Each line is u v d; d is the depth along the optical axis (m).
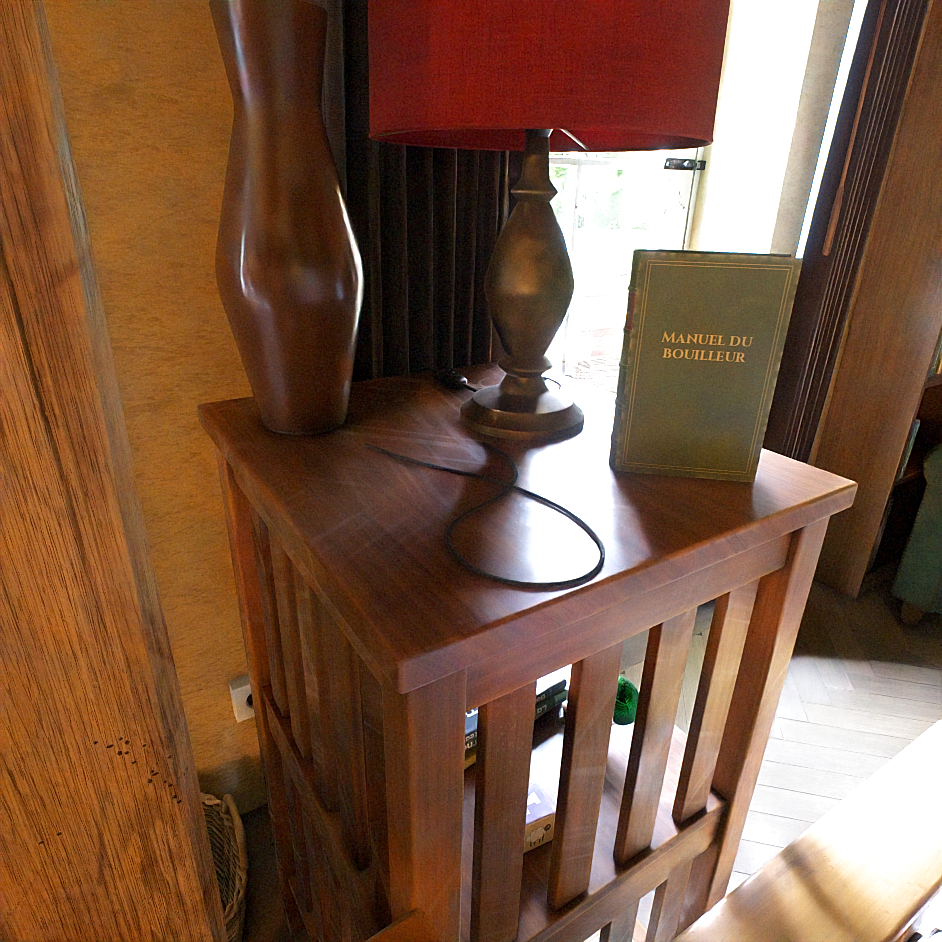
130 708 0.304
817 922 0.614
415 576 0.459
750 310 0.560
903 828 0.707
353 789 0.641
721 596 0.630
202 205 0.950
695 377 0.590
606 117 0.507
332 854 0.760
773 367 0.575
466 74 0.506
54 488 0.254
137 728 0.309
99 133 0.856
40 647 0.272
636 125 0.516
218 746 1.301
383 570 0.465
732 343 0.573
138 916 0.351
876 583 2.258
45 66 0.210
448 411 0.798
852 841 0.692
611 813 0.762
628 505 0.570
